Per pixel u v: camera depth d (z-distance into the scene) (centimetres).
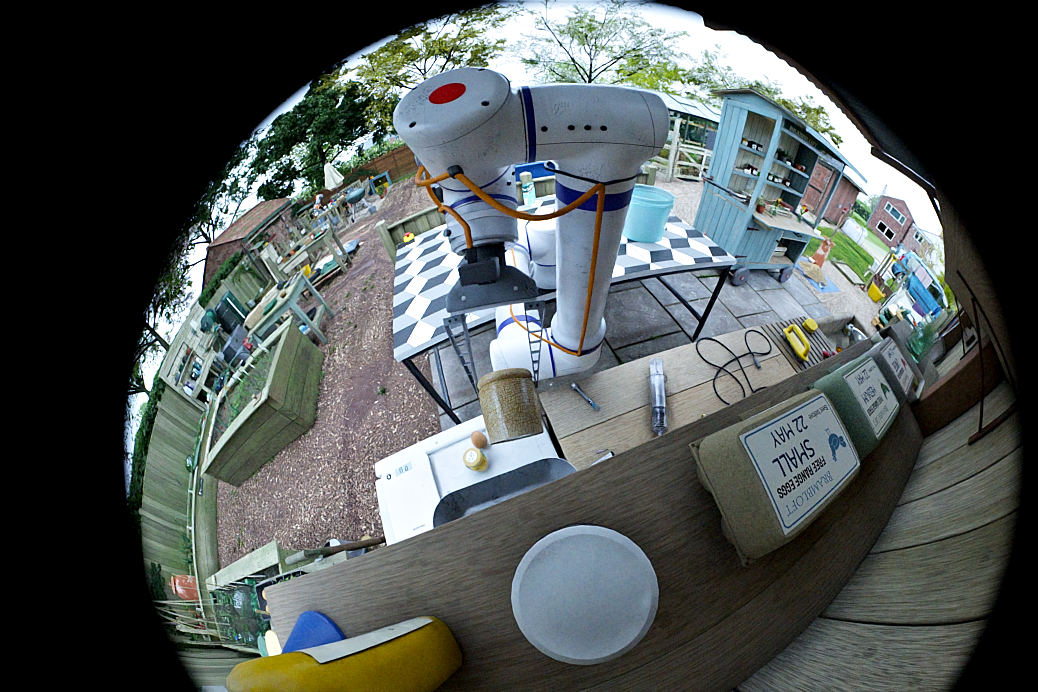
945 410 16.7
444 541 20.6
